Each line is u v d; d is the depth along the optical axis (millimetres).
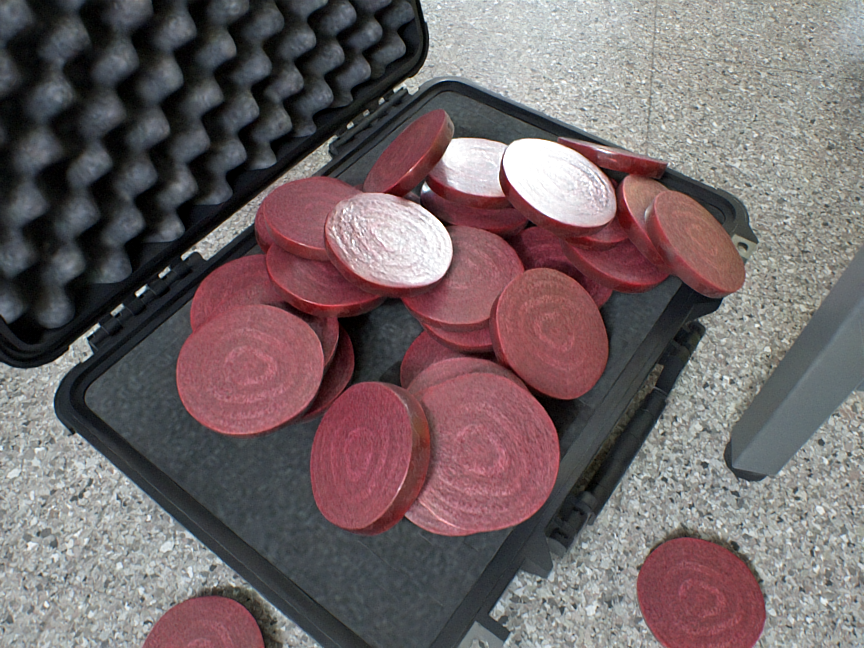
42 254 463
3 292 444
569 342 467
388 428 398
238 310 451
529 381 444
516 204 481
